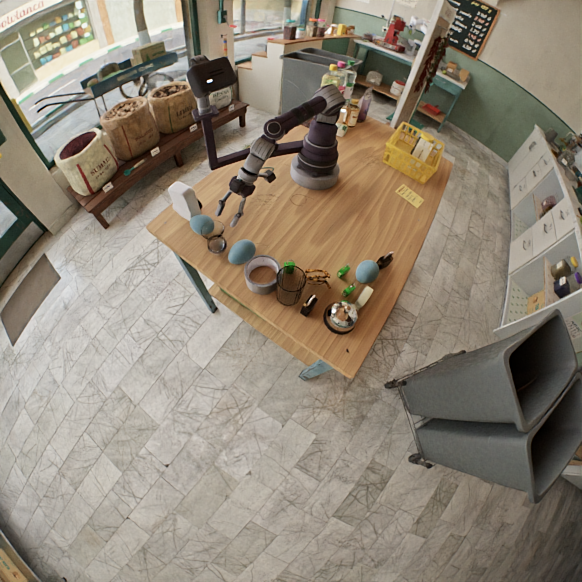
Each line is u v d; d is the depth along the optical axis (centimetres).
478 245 186.1
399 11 176.8
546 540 74.7
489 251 185.4
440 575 78.5
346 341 59.9
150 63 178.8
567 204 108.0
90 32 471.1
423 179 89.1
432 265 170.2
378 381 134.0
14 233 122.7
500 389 55.3
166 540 85.0
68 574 52.7
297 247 69.3
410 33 182.9
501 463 52.7
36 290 132.2
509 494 101.8
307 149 68.7
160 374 124.6
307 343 58.9
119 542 77.8
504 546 81.9
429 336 147.5
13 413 94.8
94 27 422.2
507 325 138.8
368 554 90.1
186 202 60.8
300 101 159.3
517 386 75.5
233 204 73.9
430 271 167.8
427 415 98.3
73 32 378.2
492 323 155.9
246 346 136.1
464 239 186.3
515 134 219.7
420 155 83.3
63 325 126.8
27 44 284.5
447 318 153.9
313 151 68.0
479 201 214.0
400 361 139.7
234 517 97.1
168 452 108.0
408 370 137.7
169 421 115.0
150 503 93.7
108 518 83.6
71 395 110.6
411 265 70.8
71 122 233.9
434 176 91.9
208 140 53.6
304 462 113.5
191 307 141.9
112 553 72.7
